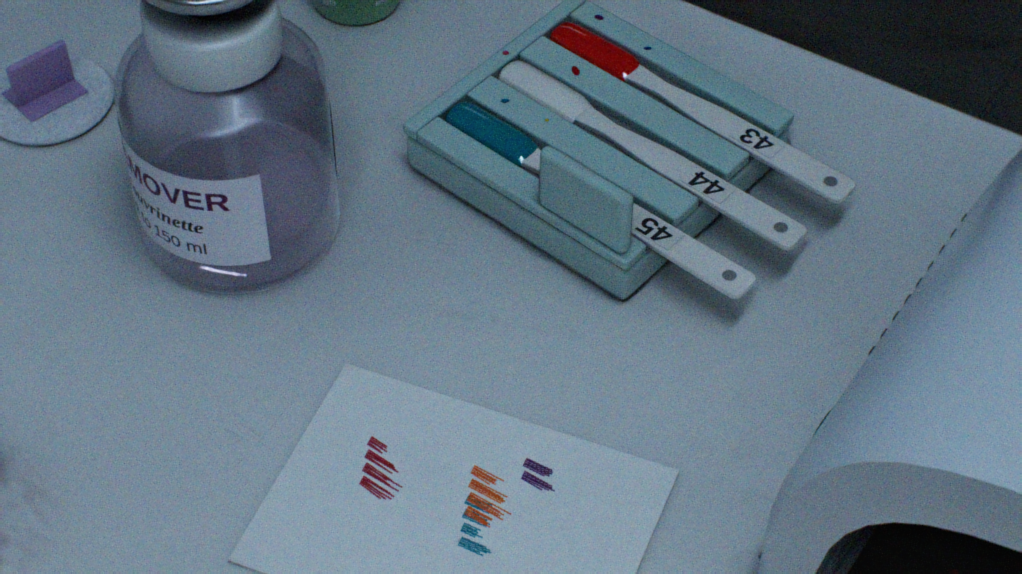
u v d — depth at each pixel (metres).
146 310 0.600
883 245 0.618
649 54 0.647
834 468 0.472
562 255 0.606
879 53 1.824
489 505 0.550
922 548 0.528
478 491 0.553
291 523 0.546
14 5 0.696
